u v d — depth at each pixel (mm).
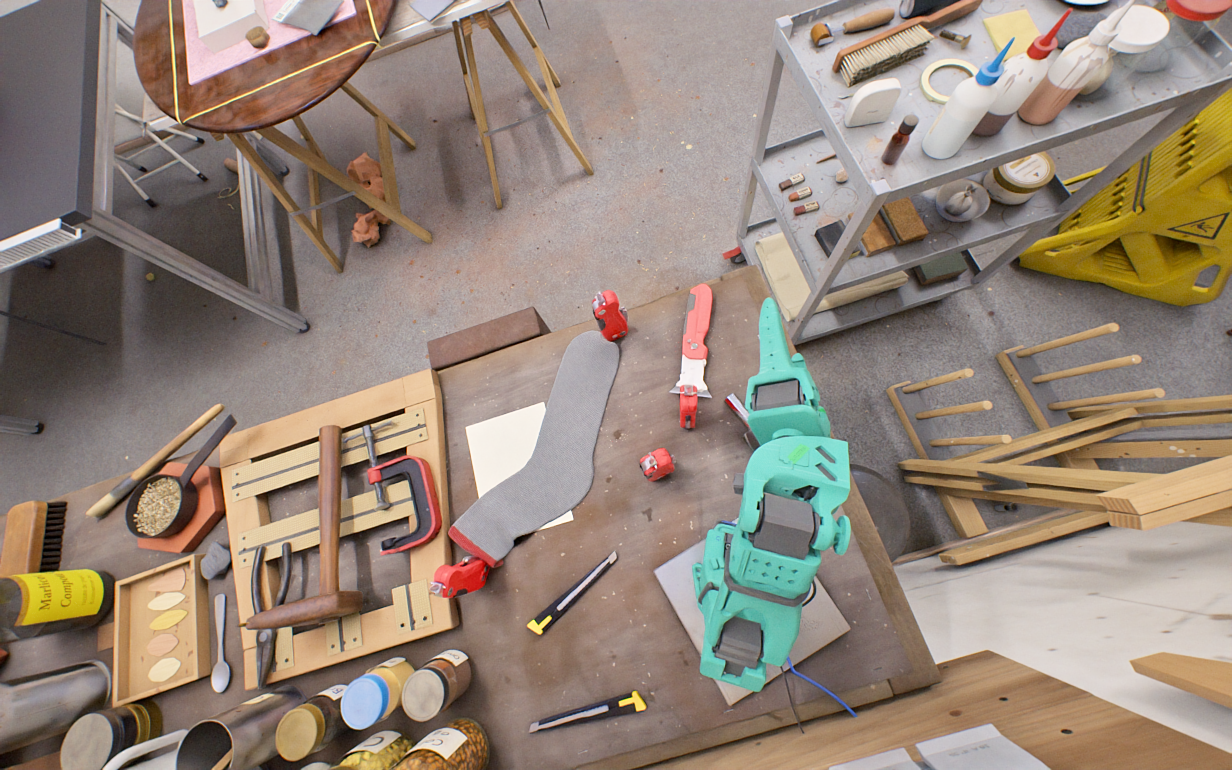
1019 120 800
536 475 647
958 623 756
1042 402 1349
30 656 682
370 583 641
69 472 1820
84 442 1850
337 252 1938
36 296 2112
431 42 2213
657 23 2043
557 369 692
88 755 571
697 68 1941
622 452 643
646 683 561
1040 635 631
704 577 430
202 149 2229
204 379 1853
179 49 1172
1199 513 639
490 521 634
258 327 1887
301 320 1816
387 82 2179
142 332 1966
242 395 1807
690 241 1718
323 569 590
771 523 276
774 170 1229
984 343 1469
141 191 2102
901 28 842
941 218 1126
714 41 1969
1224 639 497
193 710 627
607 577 600
